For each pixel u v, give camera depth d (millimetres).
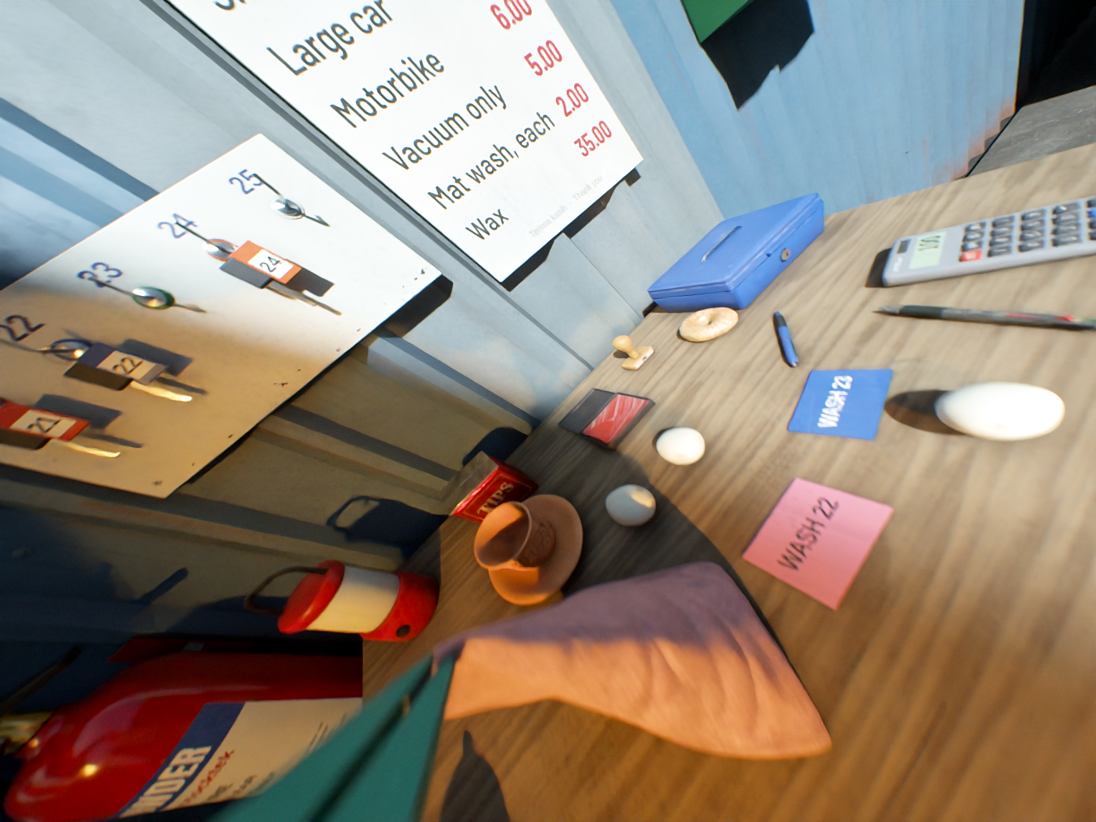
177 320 343
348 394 473
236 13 318
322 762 88
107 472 346
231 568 455
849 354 335
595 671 157
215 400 374
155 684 339
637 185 626
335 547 494
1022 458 209
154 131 331
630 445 426
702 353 475
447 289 499
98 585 393
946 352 282
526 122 472
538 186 503
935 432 246
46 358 292
